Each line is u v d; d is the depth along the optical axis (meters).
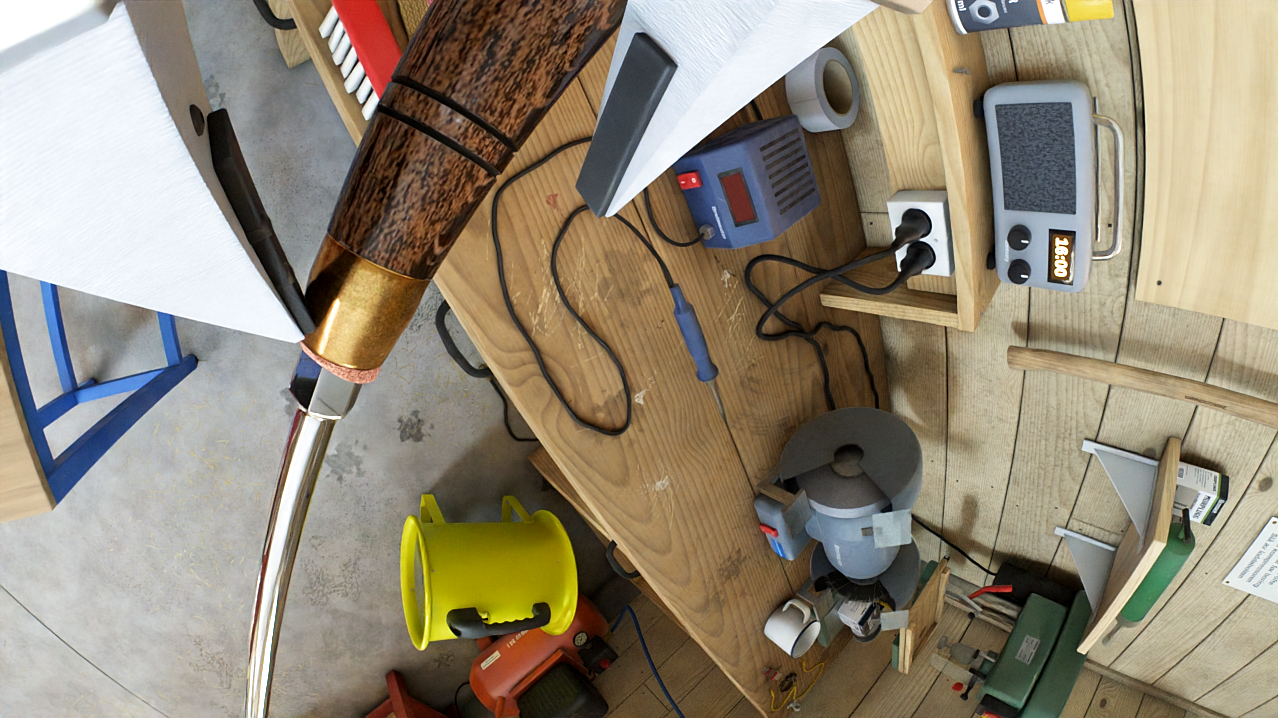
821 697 1.105
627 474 0.527
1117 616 0.486
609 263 0.457
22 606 0.458
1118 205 0.342
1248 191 0.232
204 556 0.864
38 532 0.522
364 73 0.259
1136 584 0.418
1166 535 0.367
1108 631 0.705
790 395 0.687
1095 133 0.370
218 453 0.876
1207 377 0.376
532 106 0.055
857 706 1.045
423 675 1.333
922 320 0.560
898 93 0.438
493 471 1.376
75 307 0.582
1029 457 0.708
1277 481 0.304
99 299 0.625
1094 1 0.231
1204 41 0.197
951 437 0.843
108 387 0.597
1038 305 0.558
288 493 0.061
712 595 0.685
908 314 0.573
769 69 0.054
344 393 0.060
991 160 0.417
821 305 0.691
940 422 0.846
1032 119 0.351
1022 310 0.584
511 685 1.197
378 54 0.238
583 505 1.161
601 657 1.237
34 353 0.513
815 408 0.739
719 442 0.611
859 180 0.680
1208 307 0.327
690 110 0.056
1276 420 0.262
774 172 0.446
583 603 1.374
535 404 0.440
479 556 1.051
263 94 0.780
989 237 0.489
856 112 0.582
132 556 0.722
